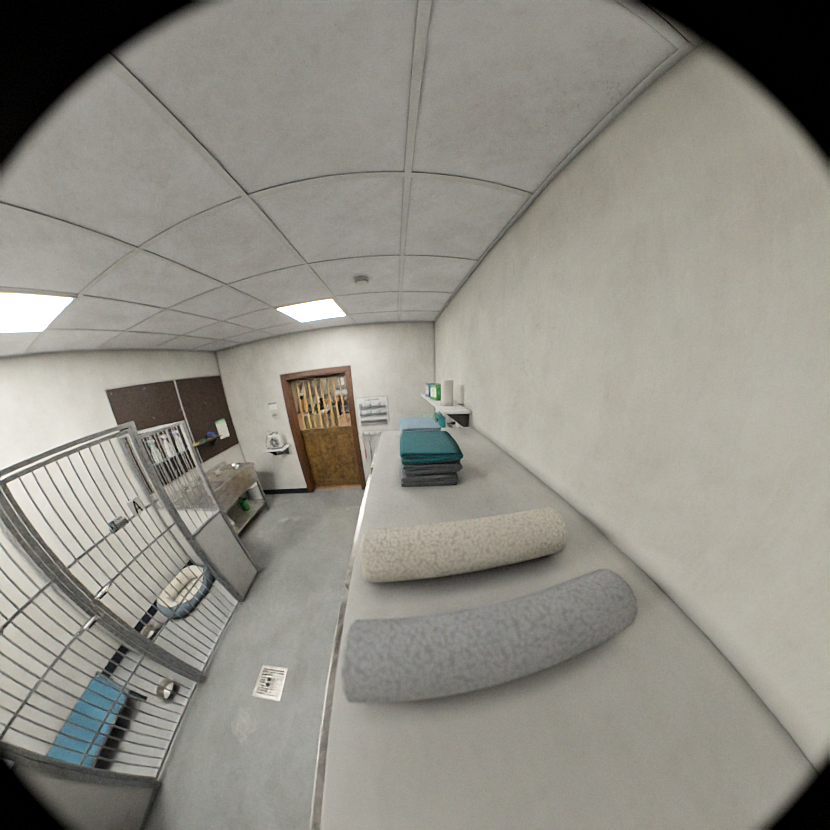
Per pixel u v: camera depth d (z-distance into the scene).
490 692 0.200
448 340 1.964
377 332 2.517
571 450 0.591
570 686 0.182
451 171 0.373
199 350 1.949
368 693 0.160
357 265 1.003
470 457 0.998
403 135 0.245
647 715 0.105
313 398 13.999
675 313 0.214
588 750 0.101
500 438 1.109
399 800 0.086
